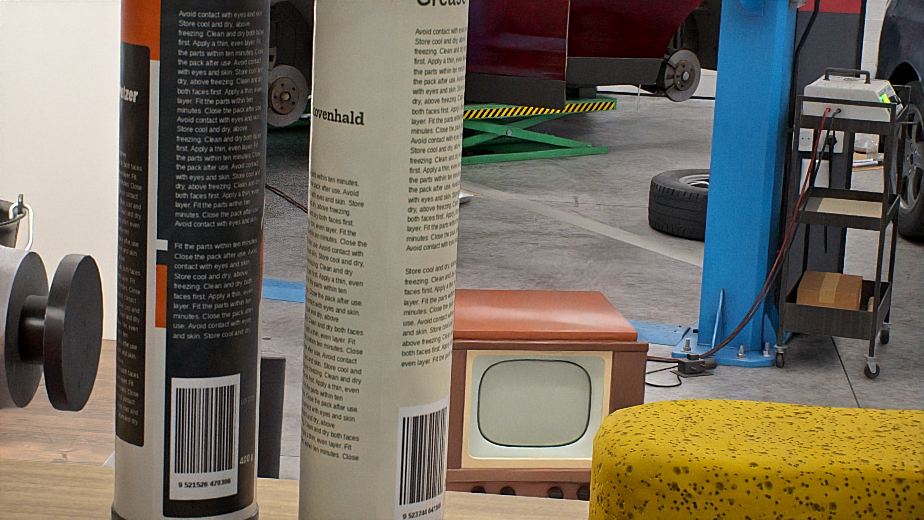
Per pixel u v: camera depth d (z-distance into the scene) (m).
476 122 10.094
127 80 0.693
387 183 0.663
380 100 0.658
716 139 6.439
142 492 0.715
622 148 10.870
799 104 6.232
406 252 0.669
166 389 0.704
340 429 0.683
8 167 3.412
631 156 10.607
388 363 0.676
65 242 3.429
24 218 3.427
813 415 0.727
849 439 0.700
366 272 0.670
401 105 0.659
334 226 0.671
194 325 0.700
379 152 0.661
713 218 6.489
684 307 7.192
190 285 0.697
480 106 10.043
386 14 0.652
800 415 0.727
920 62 8.405
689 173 8.817
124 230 0.704
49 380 1.261
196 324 0.700
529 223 8.623
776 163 6.458
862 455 0.682
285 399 5.793
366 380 0.677
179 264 0.695
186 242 0.693
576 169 10.101
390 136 0.660
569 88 10.584
